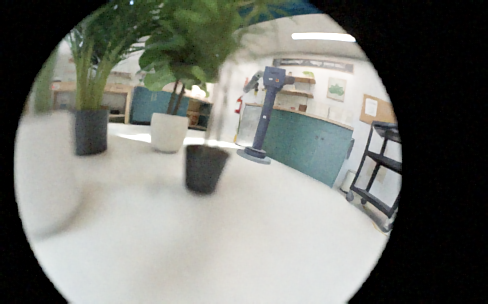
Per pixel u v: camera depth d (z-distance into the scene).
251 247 0.395
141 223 0.393
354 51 0.756
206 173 0.587
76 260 0.181
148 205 0.489
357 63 0.875
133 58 2.201
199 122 4.101
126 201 0.468
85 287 0.137
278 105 2.323
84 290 0.129
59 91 1.416
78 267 0.169
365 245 0.352
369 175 1.069
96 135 0.725
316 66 1.512
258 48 2.130
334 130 1.233
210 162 0.560
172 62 0.685
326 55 1.284
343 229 0.515
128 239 0.318
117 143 1.134
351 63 0.963
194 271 0.283
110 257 0.241
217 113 3.769
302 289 0.227
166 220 0.442
